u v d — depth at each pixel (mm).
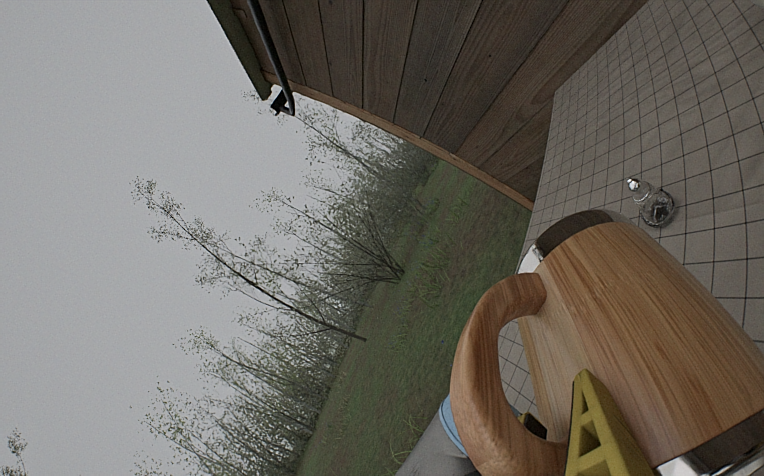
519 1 482
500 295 77
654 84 251
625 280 58
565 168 477
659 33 236
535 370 78
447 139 1261
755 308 75
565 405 53
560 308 74
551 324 75
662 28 228
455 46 725
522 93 765
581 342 59
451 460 138
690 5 159
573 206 411
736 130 113
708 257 137
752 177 95
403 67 927
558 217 449
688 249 164
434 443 159
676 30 197
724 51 117
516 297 78
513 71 700
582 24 437
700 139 165
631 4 311
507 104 851
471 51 717
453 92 938
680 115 198
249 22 951
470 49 711
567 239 90
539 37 543
